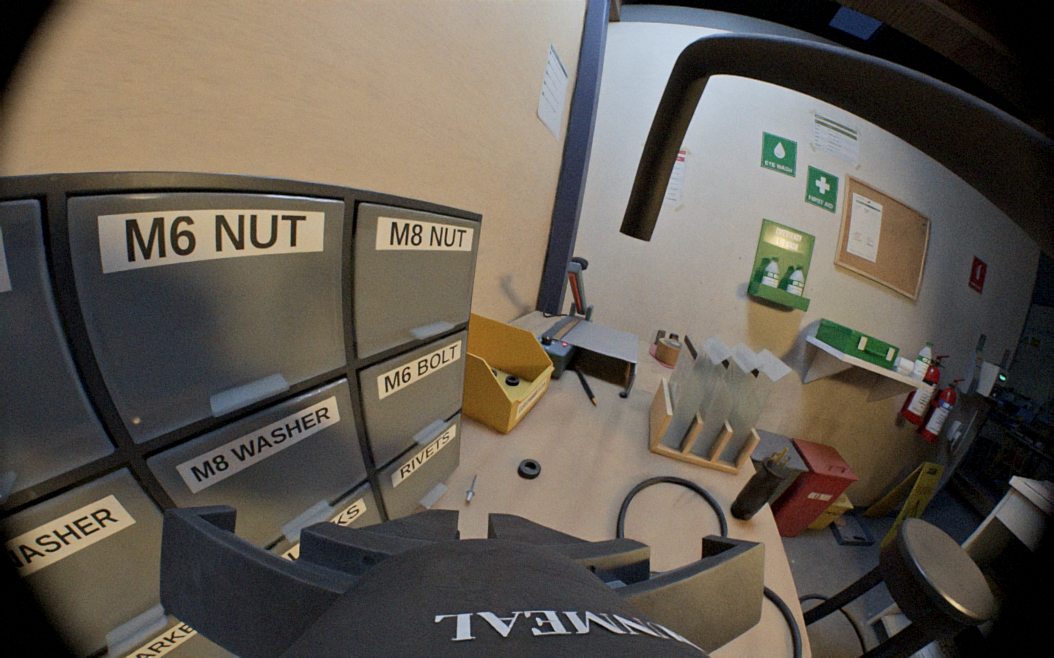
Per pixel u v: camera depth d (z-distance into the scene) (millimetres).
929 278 409
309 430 97
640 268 1166
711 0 2798
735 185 891
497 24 377
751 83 709
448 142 413
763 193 838
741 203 898
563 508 232
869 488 634
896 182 441
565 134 885
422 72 302
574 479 273
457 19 297
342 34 174
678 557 170
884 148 433
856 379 716
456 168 456
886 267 562
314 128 211
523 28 450
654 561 170
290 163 204
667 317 1152
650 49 868
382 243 117
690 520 212
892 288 553
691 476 280
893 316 571
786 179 768
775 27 520
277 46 124
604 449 329
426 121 353
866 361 539
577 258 566
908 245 464
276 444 81
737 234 937
